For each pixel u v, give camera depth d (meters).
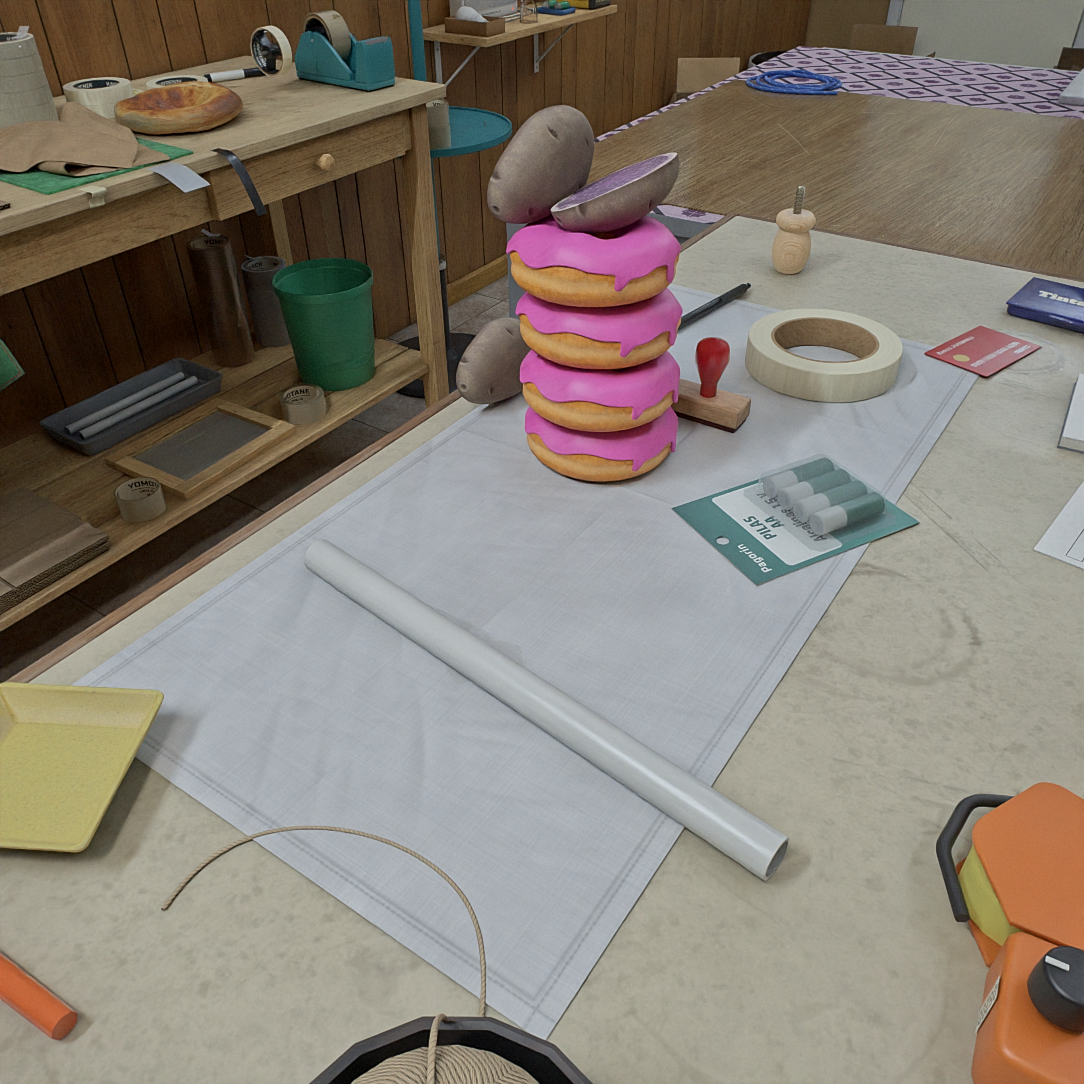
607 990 0.343
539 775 0.420
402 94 1.817
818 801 0.409
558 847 0.391
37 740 0.434
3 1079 0.321
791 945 0.356
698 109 1.779
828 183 1.405
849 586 0.524
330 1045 0.329
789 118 1.717
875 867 0.383
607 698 0.457
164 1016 0.338
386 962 0.353
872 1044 0.327
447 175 2.881
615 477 0.595
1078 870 0.345
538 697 0.432
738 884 0.377
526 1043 0.275
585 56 3.271
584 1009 0.338
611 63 3.421
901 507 0.583
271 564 0.544
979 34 4.395
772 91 1.882
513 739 0.437
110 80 1.729
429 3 2.577
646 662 0.476
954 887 0.355
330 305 1.992
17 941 0.361
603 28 3.304
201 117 1.576
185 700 0.459
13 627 1.865
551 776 0.420
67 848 0.371
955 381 0.712
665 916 0.367
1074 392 0.679
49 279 1.954
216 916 0.369
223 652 0.486
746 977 0.347
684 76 3.716
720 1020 0.334
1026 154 1.515
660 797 0.393
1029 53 4.323
